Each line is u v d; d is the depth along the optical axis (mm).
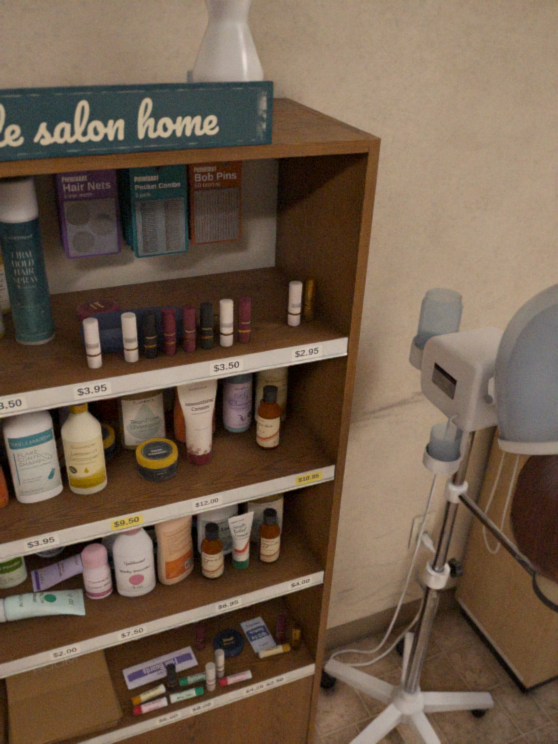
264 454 1212
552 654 1822
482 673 1982
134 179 1006
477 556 1984
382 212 1356
